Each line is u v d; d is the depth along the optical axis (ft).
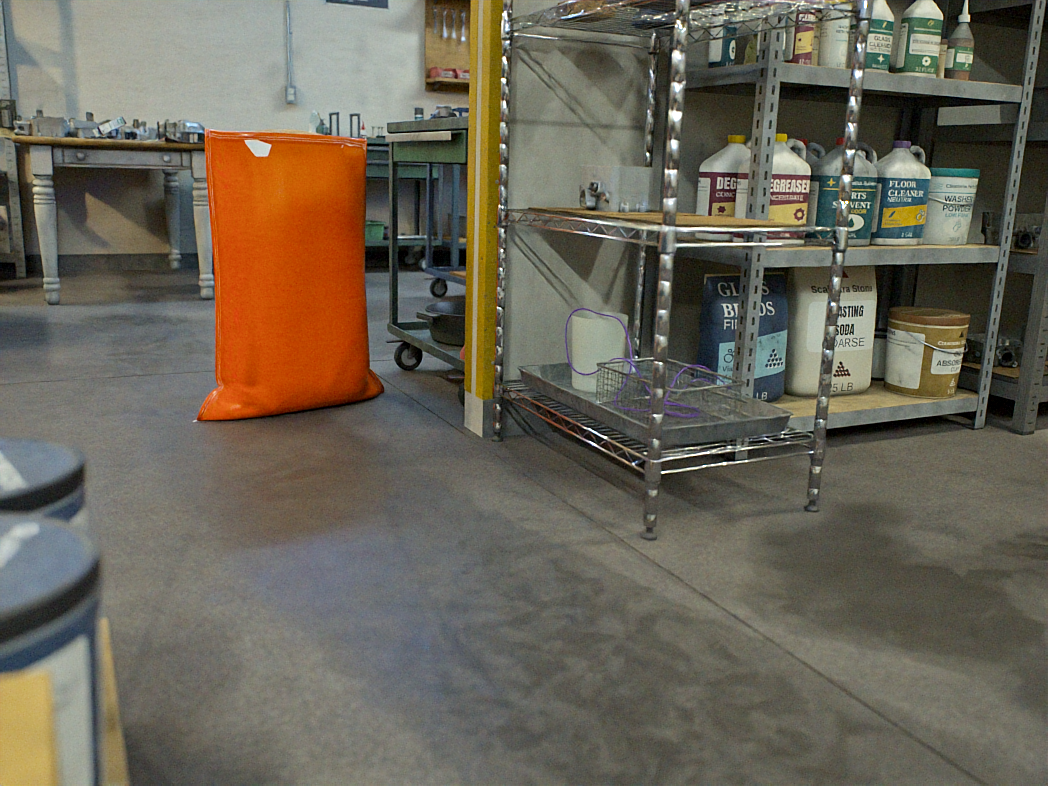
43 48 17.762
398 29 20.593
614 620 4.947
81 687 2.381
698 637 4.795
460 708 4.102
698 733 3.975
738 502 6.783
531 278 8.070
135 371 10.262
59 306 14.408
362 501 6.560
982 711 4.209
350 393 8.970
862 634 4.882
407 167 19.665
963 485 7.323
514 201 7.845
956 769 3.788
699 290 8.877
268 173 8.028
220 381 8.474
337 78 20.249
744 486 7.134
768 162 7.204
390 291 10.637
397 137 9.701
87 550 2.490
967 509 6.791
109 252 19.021
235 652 4.505
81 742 2.408
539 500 6.692
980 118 10.007
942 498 7.008
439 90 21.130
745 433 6.488
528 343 8.194
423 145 9.363
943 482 7.380
